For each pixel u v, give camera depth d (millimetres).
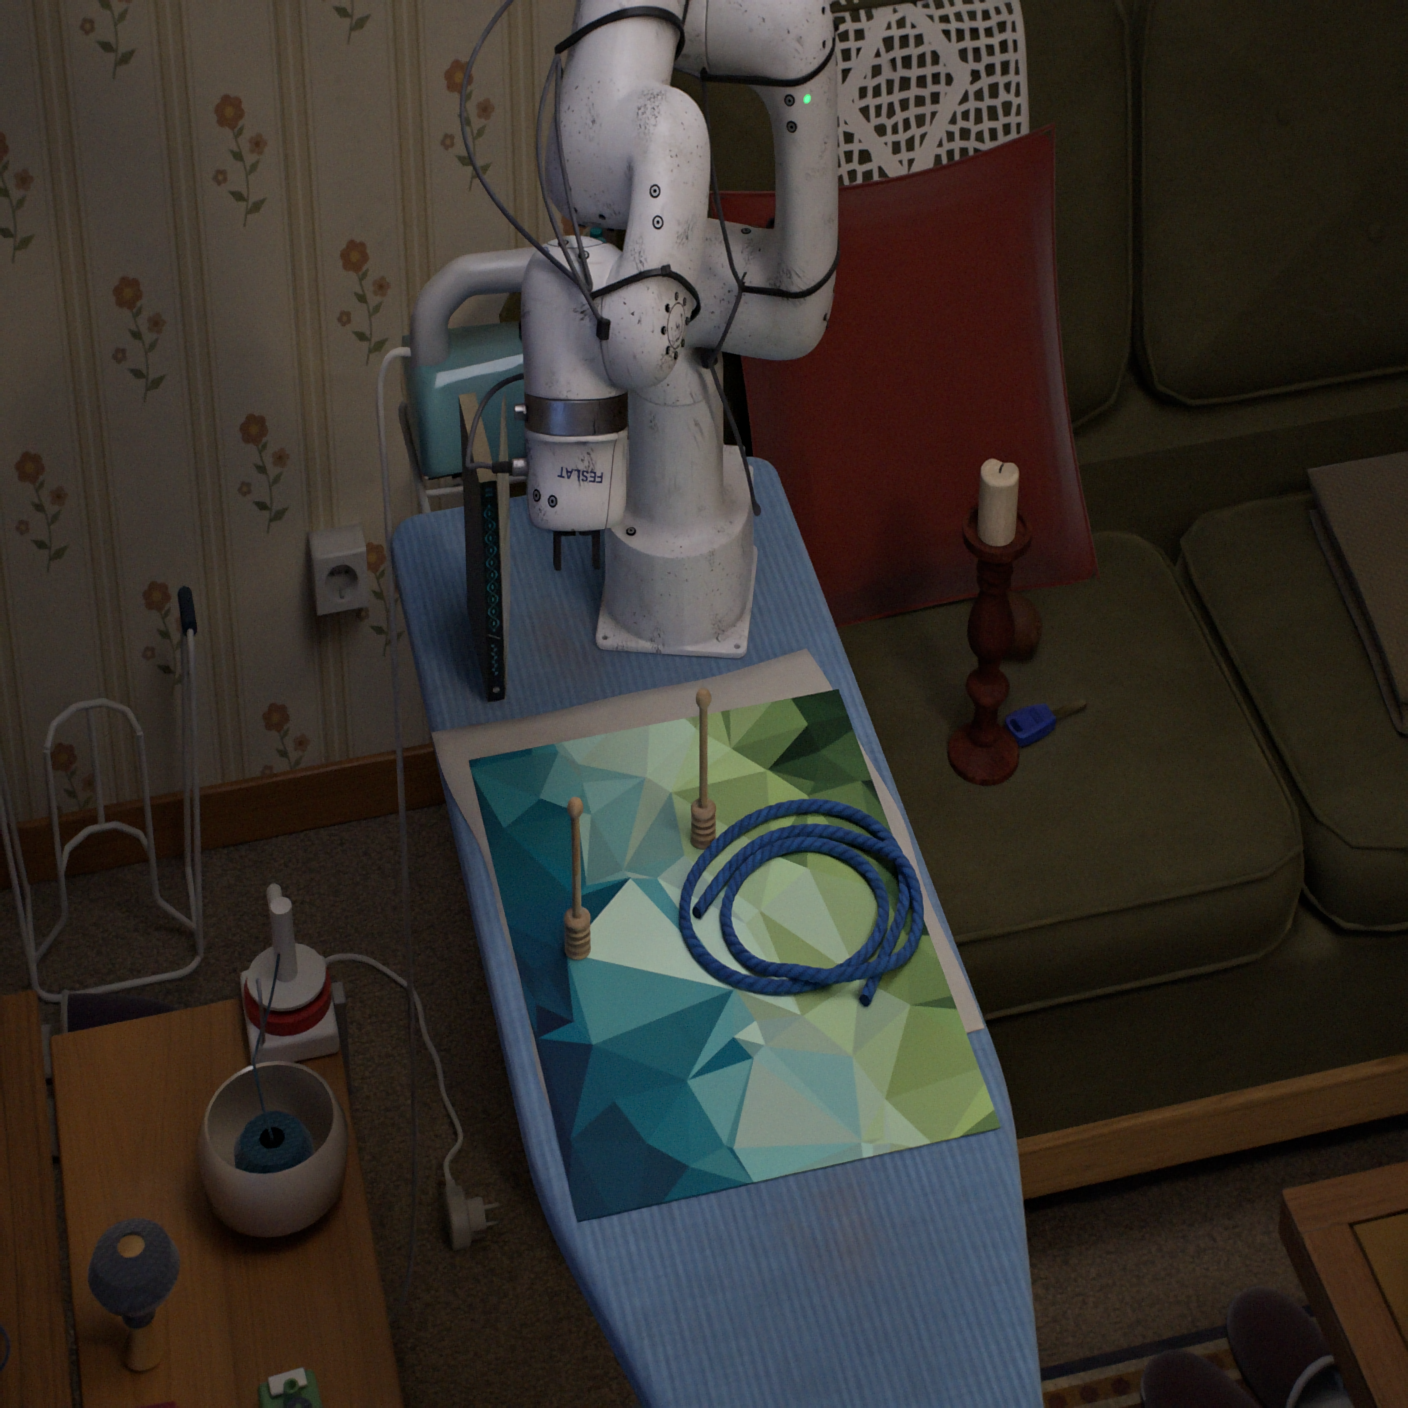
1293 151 3646
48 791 3735
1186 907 3268
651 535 2649
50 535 3750
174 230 3618
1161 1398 3317
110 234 3601
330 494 3818
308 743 3967
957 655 3485
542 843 2509
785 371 3450
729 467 2719
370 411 3782
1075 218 3614
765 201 3472
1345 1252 2744
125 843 3950
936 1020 2369
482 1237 3521
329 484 3812
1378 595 3453
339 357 3740
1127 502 3755
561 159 2311
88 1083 2844
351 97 3599
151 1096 2833
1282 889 3297
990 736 3330
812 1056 2344
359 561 3814
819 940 2430
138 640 3842
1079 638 3500
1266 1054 3426
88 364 3665
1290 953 3376
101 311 3640
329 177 3636
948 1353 2150
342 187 3645
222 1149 2758
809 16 2400
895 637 3508
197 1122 2810
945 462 3469
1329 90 3635
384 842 3994
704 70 2430
